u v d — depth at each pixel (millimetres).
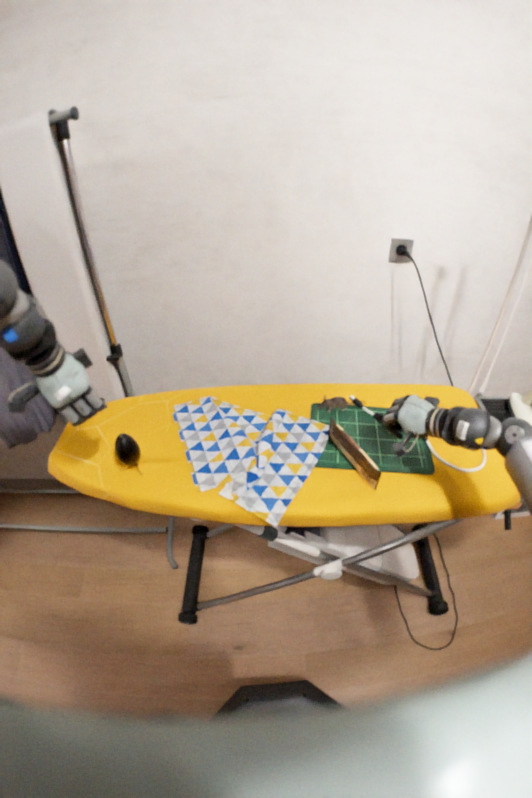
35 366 428
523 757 58
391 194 957
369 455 802
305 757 69
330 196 961
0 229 676
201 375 1379
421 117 795
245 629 1283
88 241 772
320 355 1350
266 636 1260
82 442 849
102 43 611
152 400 966
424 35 628
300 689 934
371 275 1140
